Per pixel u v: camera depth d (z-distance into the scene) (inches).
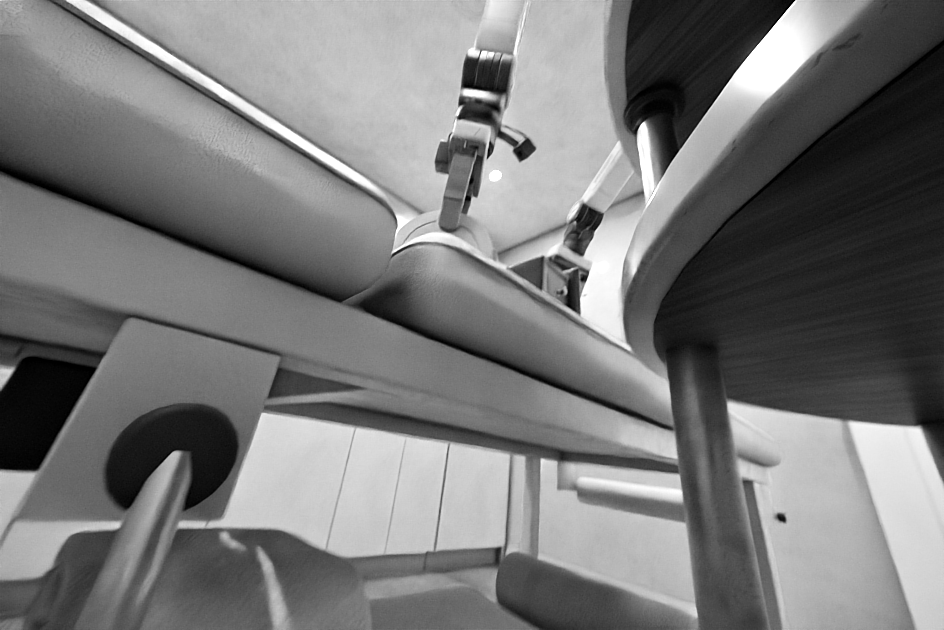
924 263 4.67
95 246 5.41
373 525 68.33
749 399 12.16
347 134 95.32
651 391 15.92
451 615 22.70
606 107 79.35
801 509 56.32
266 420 60.27
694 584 6.83
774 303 6.09
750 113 3.36
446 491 81.36
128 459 3.87
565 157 93.28
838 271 5.05
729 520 6.73
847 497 53.43
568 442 36.45
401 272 9.20
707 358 8.07
